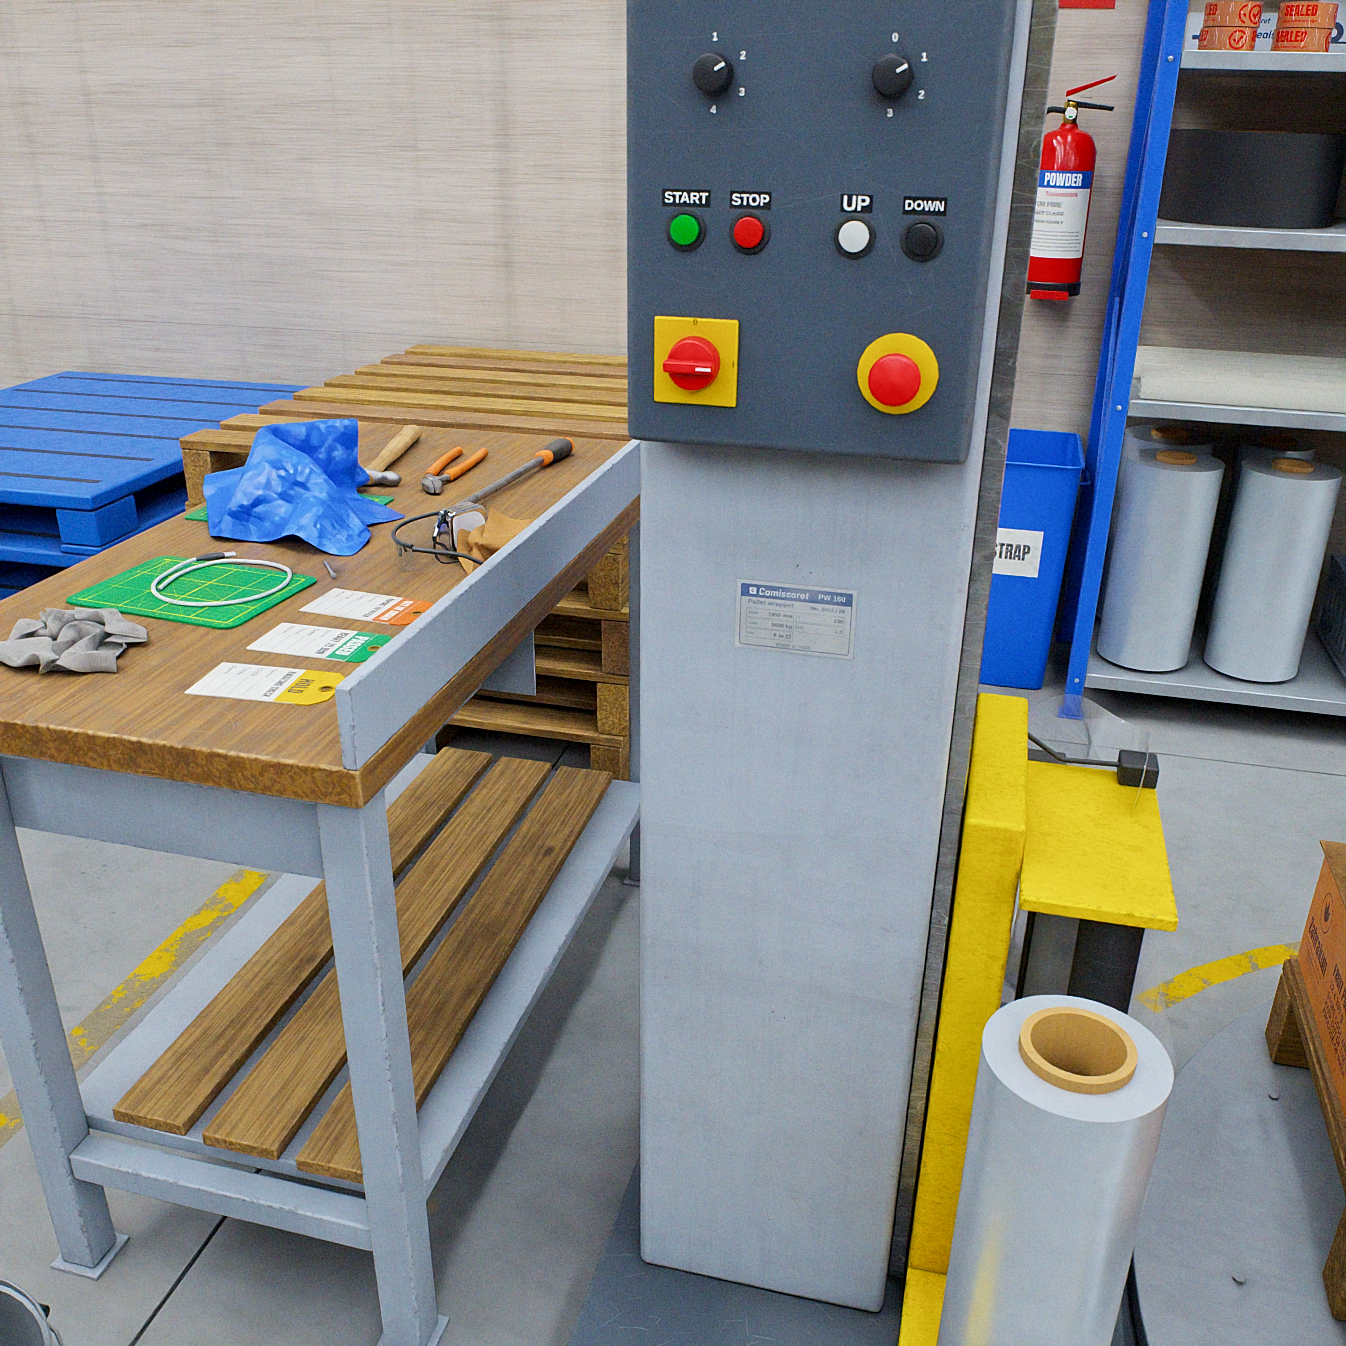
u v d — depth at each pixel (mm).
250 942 1886
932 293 943
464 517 1609
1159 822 1287
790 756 1210
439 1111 1576
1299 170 2619
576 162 3436
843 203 932
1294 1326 1467
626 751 2737
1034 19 957
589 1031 2051
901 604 1120
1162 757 2942
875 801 1206
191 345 3955
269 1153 1492
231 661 1319
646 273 990
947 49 875
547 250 3554
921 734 1166
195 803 1304
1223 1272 1537
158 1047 1672
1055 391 3364
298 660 1323
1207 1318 1477
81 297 3984
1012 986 2169
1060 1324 1039
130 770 1174
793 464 1094
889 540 1100
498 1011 1751
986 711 1416
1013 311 1046
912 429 987
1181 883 2463
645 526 1153
